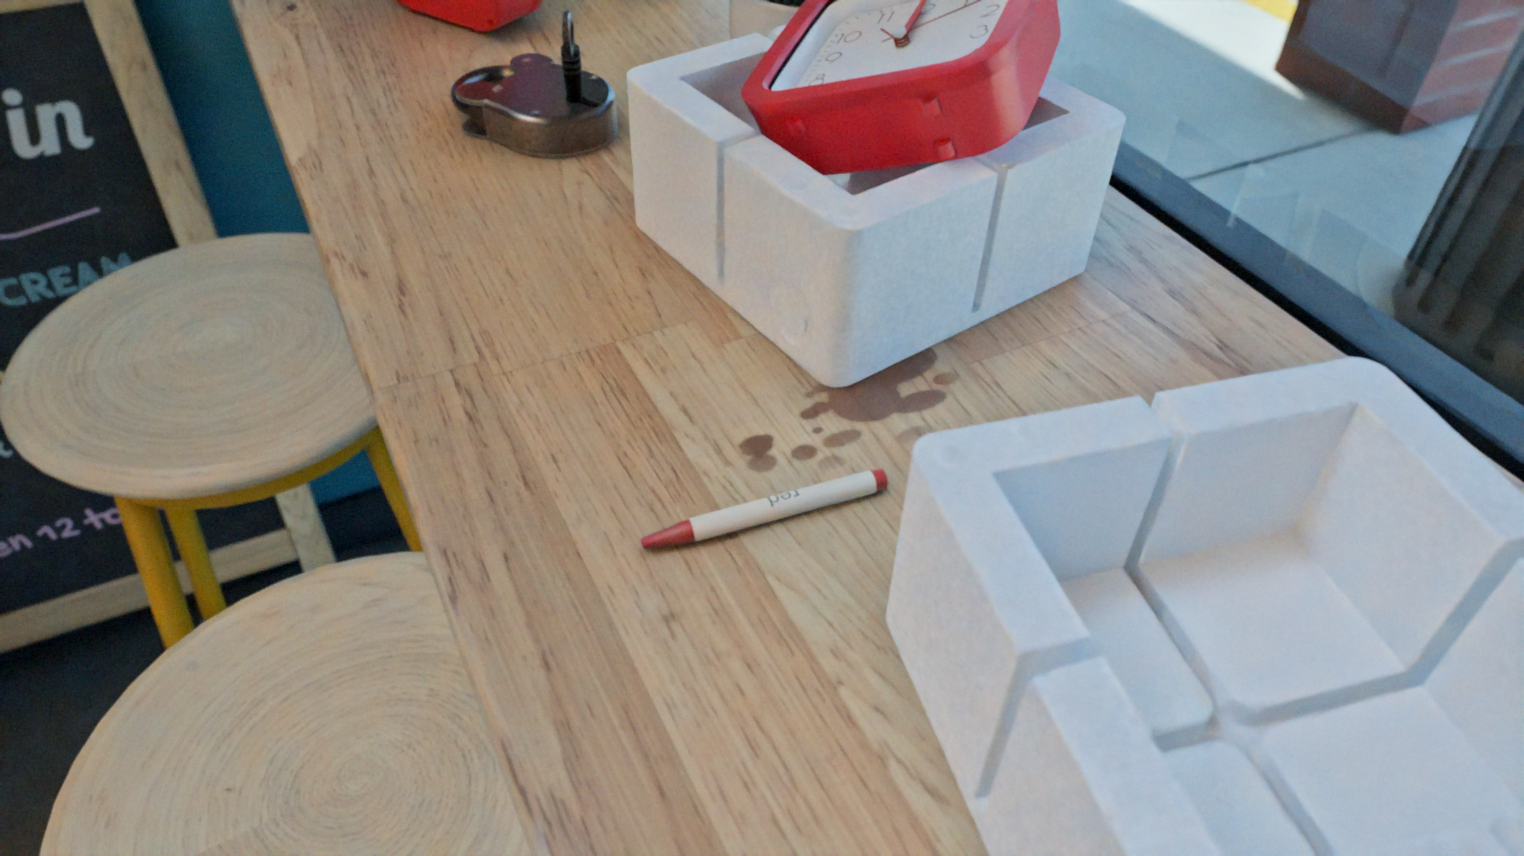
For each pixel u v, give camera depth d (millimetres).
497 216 528
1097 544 337
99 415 800
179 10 1120
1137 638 329
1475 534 291
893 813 306
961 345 462
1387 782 296
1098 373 450
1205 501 337
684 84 469
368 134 585
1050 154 433
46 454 770
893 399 434
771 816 304
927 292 436
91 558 1318
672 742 321
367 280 487
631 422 422
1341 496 337
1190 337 469
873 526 385
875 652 345
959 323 463
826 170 447
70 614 1336
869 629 352
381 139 582
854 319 417
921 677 327
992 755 286
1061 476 309
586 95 576
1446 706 311
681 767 315
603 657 342
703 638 348
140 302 903
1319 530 349
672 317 472
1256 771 297
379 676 643
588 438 415
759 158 423
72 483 761
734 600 360
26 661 1507
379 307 473
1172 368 453
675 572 368
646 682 336
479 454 407
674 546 376
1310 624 335
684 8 719
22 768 1389
